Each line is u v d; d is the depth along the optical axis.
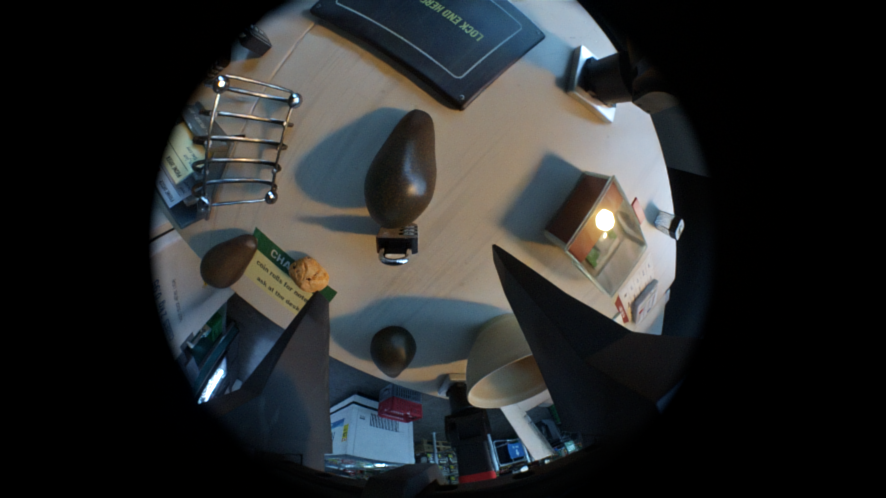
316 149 0.185
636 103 0.108
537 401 0.521
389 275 0.255
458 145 0.200
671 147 0.466
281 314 0.270
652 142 0.201
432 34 0.136
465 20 0.129
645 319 0.428
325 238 0.227
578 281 0.295
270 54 0.124
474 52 0.147
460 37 0.138
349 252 0.237
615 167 0.218
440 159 0.205
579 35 0.137
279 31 0.112
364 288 0.260
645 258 0.304
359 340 0.301
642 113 0.180
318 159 0.190
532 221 0.242
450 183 0.216
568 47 0.148
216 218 0.194
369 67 0.156
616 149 0.207
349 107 0.172
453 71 0.155
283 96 0.153
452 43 0.141
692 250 0.708
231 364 1.427
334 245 0.232
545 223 0.245
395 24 0.127
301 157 0.186
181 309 0.381
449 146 0.200
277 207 0.204
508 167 0.213
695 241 0.700
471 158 0.206
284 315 0.272
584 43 0.142
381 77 0.162
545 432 2.986
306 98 0.160
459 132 0.194
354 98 0.169
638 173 0.224
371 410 1.802
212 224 0.197
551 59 0.158
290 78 0.145
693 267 0.665
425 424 2.581
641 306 0.348
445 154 0.203
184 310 0.404
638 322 0.421
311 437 0.051
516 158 0.209
